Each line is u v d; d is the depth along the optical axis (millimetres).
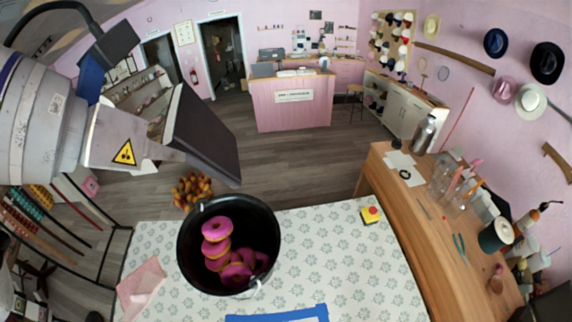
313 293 511
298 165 2240
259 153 2445
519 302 194
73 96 62
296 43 3370
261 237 627
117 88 1553
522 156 797
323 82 2360
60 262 858
